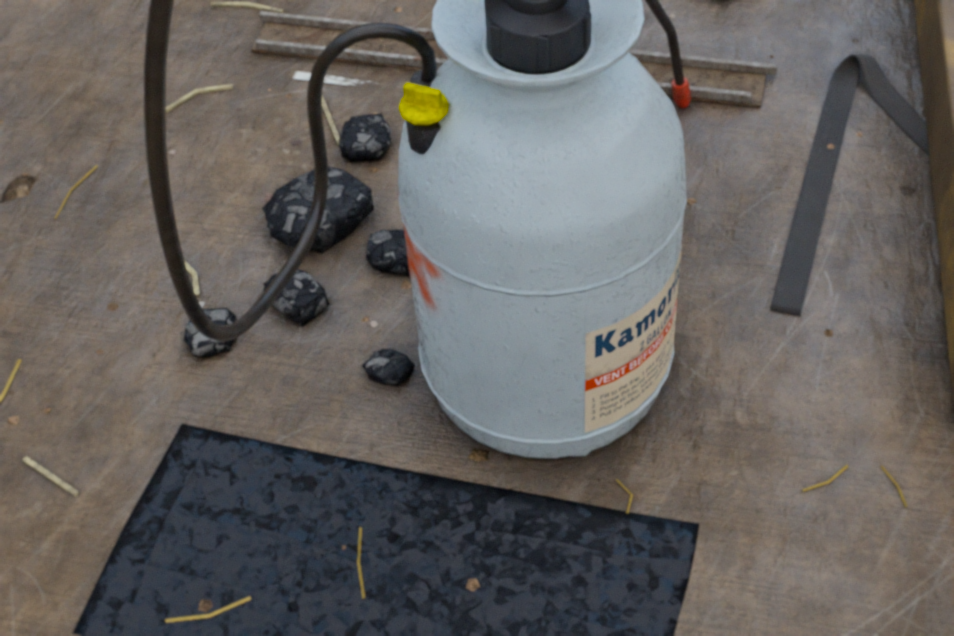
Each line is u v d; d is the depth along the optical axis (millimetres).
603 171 861
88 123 1354
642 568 987
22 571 1014
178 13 1468
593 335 939
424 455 1065
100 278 1211
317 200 999
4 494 1062
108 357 1149
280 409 1102
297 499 1043
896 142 1272
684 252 1194
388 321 1159
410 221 930
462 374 997
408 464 1060
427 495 1039
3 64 1425
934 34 1270
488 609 972
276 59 1406
